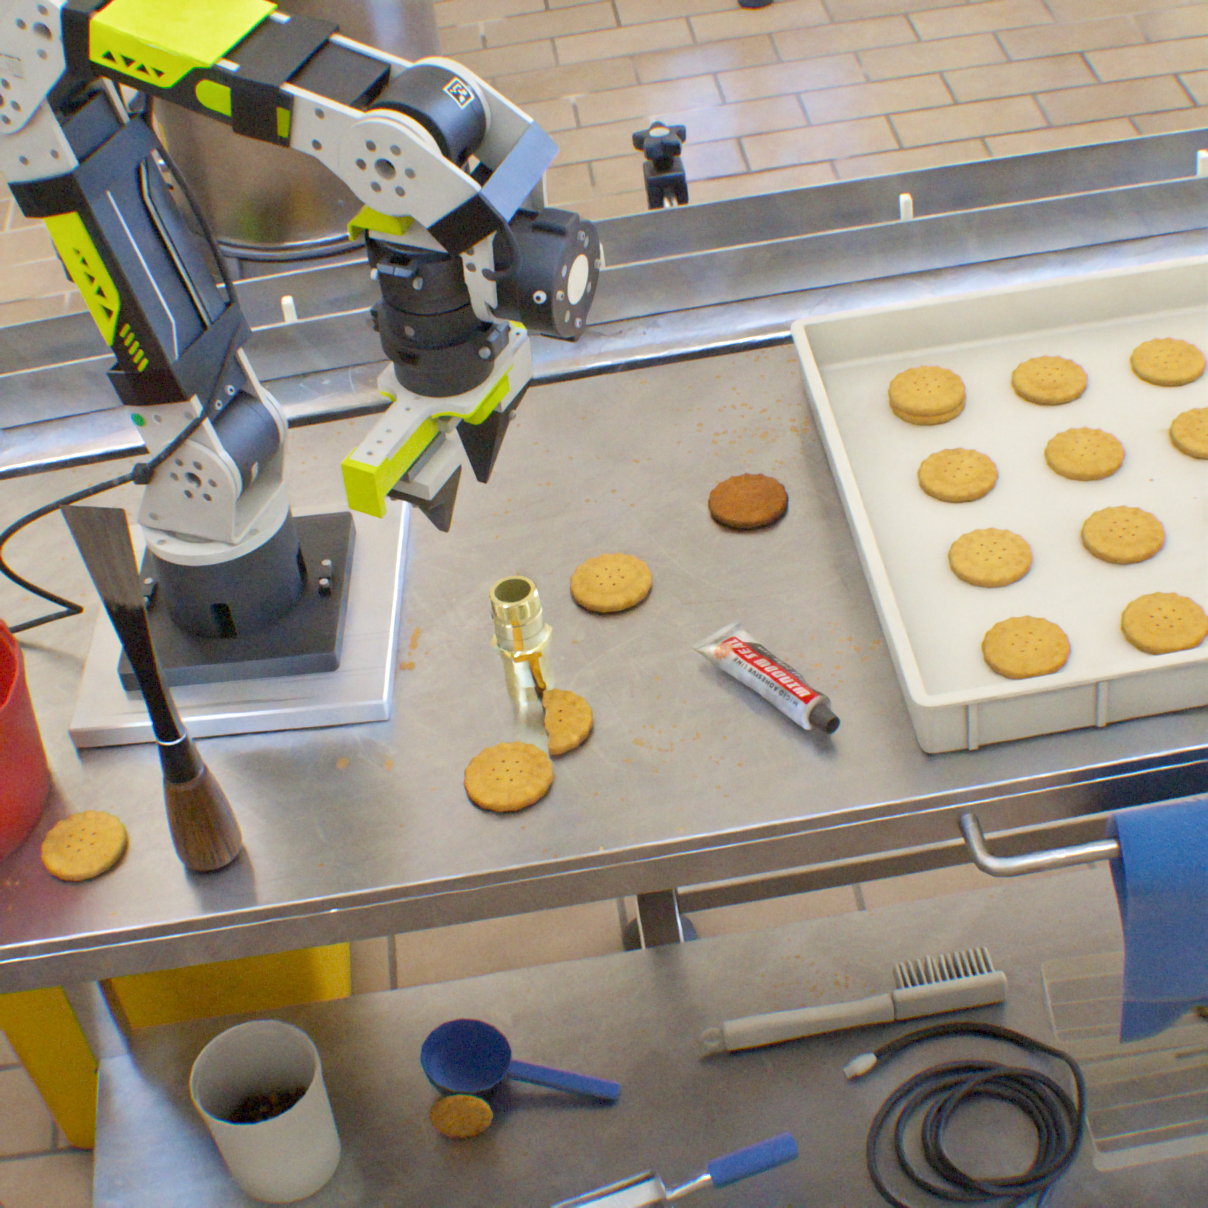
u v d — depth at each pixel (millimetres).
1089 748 1255
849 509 1381
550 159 1116
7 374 1622
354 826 1280
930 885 2374
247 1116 1816
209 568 1338
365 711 1339
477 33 4123
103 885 1267
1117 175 1704
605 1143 1808
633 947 2343
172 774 1220
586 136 3752
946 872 2385
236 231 3173
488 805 1274
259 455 1315
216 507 1311
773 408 1545
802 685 1293
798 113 3725
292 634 1369
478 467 1290
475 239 1089
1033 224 1640
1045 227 1643
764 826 1243
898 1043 1839
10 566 1515
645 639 1375
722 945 1958
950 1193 1718
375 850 1263
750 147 3653
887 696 1309
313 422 1617
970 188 1698
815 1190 1746
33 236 3741
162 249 1251
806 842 1255
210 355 1276
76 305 3539
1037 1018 1850
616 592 1402
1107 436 1454
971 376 1537
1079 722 1262
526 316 1119
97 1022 1908
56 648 1440
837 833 1253
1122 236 1655
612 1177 1780
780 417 1535
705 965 1942
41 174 1196
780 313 1635
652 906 1999
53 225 1211
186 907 1246
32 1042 2100
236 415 1308
